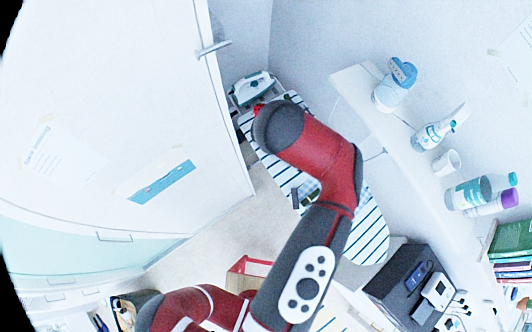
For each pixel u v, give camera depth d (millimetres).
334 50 760
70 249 258
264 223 1572
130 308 648
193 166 587
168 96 309
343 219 261
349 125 966
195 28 236
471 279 703
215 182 835
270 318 187
